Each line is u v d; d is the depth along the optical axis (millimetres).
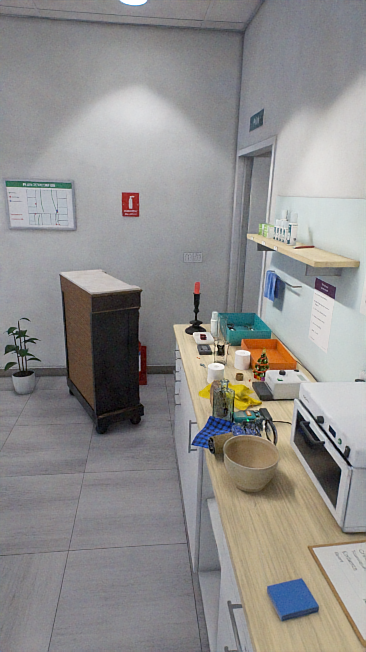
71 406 3451
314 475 1195
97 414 3000
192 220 3679
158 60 3284
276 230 2201
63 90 3288
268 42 2670
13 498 2428
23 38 3165
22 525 2238
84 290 2829
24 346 3591
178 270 3805
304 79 2094
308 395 1252
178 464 2748
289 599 872
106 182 3519
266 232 2317
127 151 3461
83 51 3222
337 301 1727
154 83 3329
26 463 2733
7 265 3655
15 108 3297
